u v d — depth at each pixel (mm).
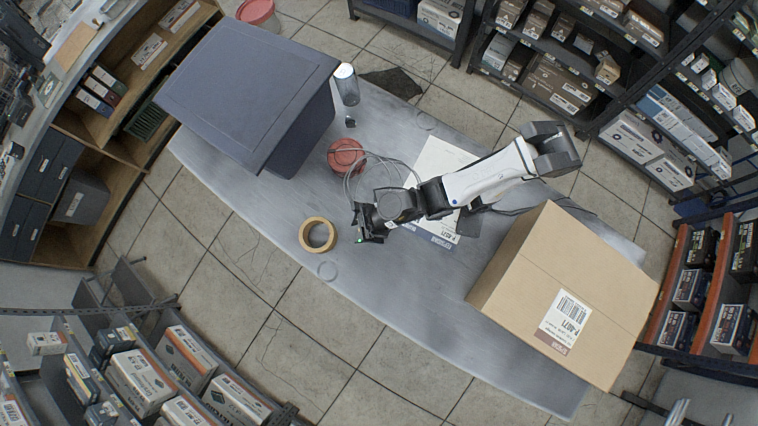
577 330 550
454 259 792
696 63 986
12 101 799
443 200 565
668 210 1728
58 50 1055
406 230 815
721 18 682
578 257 597
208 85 678
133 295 1347
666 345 1258
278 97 661
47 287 1050
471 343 724
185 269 1621
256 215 827
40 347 518
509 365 703
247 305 1569
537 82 1745
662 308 1401
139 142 1785
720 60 1067
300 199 841
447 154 880
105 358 836
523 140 461
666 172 1580
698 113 1389
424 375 1465
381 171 866
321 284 1616
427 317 746
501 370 699
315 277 1627
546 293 576
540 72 1648
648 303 558
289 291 1601
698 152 1273
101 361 810
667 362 1369
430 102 1958
